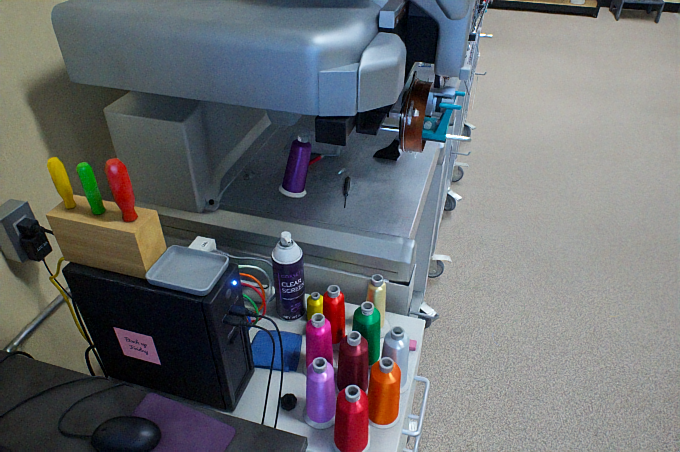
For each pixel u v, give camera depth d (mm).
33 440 824
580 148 3156
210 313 788
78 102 1223
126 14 899
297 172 1200
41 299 1222
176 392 966
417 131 1158
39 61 1097
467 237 2456
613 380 1820
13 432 834
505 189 2788
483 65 4268
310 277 1208
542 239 2448
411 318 1142
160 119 1062
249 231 1186
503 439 1640
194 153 1114
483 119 3466
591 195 2748
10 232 1052
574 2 5444
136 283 808
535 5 5479
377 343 1007
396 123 1806
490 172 2927
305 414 944
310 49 826
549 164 3002
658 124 3424
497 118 3479
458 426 1675
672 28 5113
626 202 2698
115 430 797
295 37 827
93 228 777
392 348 919
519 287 2189
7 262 1110
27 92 1082
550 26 5139
